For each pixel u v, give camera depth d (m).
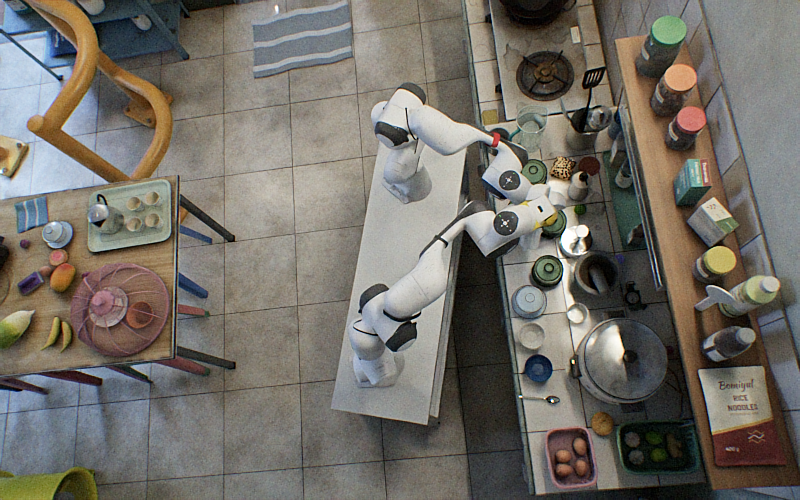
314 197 3.418
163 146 3.199
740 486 1.435
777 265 1.419
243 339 3.245
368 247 2.627
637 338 1.967
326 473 2.996
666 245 1.612
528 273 2.300
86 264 2.653
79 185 3.655
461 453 2.934
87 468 3.171
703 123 1.576
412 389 2.434
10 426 3.294
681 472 1.975
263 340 3.228
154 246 2.631
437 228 2.606
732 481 1.440
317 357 3.162
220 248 3.411
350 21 3.701
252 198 3.470
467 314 3.114
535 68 2.568
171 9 3.747
